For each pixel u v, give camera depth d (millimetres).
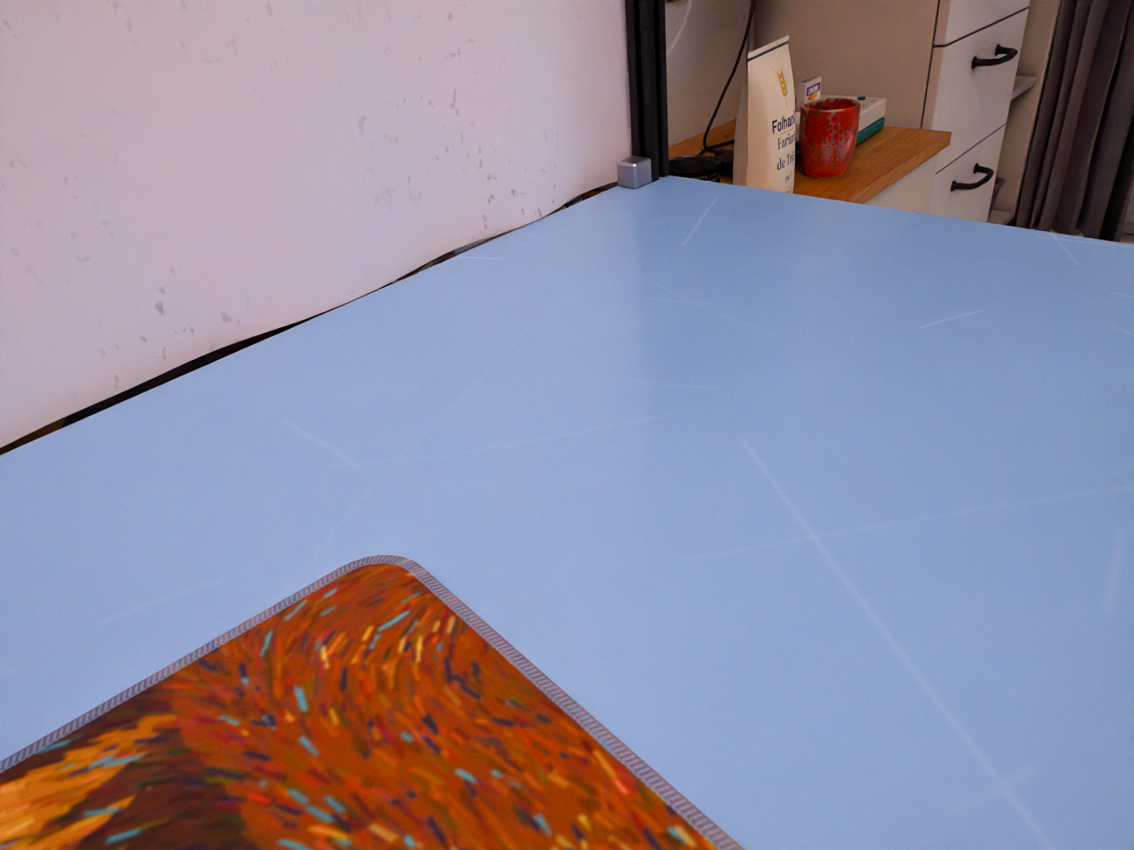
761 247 459
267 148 383
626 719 200
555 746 194
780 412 312
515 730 198
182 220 372
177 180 364
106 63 330
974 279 399
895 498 263
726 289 414
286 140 388
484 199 501
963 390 314
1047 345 338
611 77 555
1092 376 315
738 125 961
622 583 241
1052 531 244
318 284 426
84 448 334
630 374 348
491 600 239
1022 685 199
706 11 1349
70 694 223
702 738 194
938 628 216
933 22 1277
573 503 275
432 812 182
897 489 267
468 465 300
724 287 416
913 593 228
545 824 177
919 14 1284
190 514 289
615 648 220
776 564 242
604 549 254
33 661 234
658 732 197
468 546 261
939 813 174
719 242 471
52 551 277
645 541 256
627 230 502
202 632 238
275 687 216
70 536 284
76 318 351
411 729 201
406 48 431
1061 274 395
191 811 187
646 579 241
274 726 206
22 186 321
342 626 233
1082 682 198
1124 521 245
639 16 533
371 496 289
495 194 504
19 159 318
